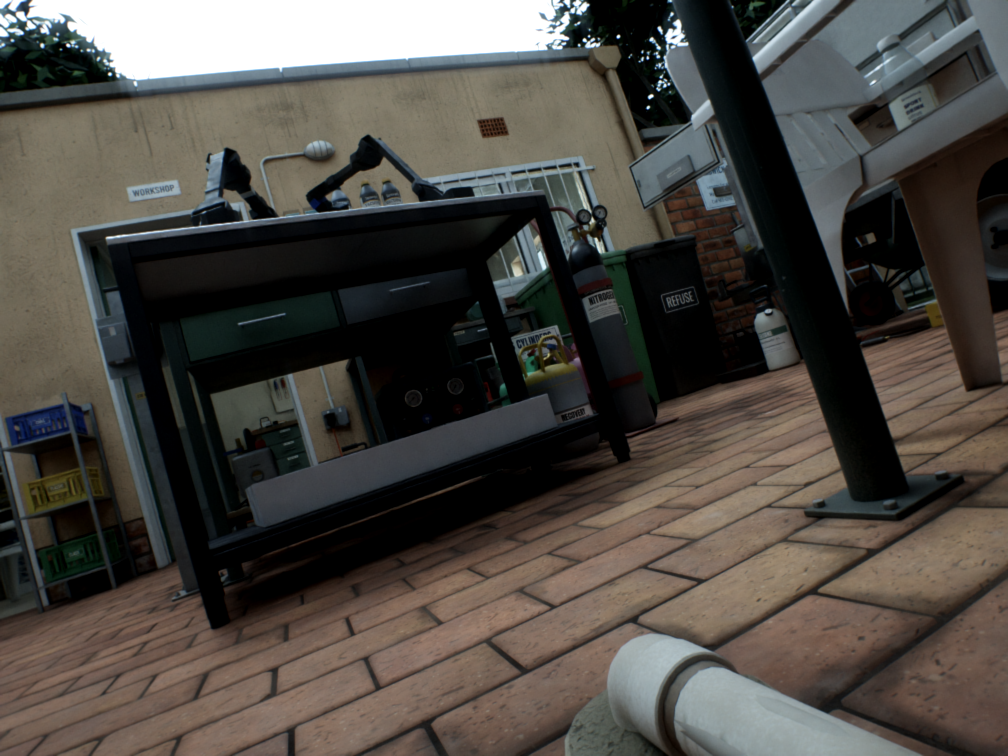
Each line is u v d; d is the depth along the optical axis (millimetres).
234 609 1279
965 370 1074
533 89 4737
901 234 2720
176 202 3658
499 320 2078
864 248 3851
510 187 4498
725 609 514
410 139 4286
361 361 3401
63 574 2863
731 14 673
